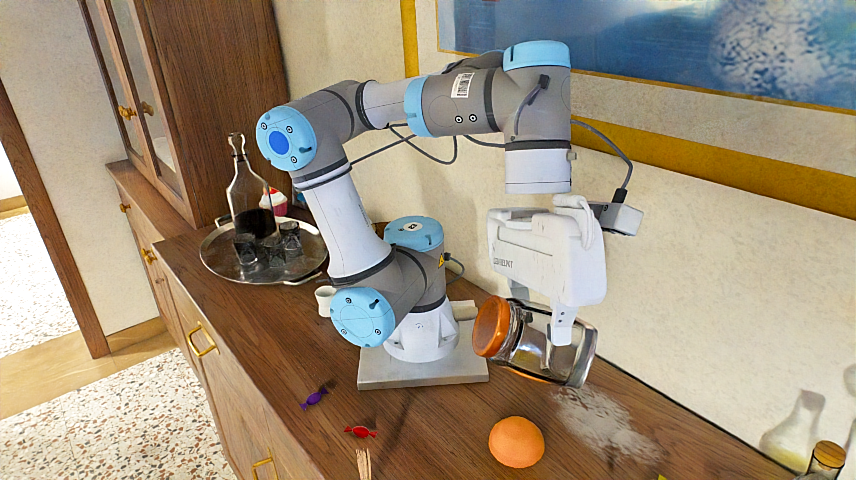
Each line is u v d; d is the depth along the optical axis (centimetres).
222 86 140.6
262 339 96.9
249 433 116.1
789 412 66.6
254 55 142.9
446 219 111.5
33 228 350.7
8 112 185.6
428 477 69.8
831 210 53.7
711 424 76.2
